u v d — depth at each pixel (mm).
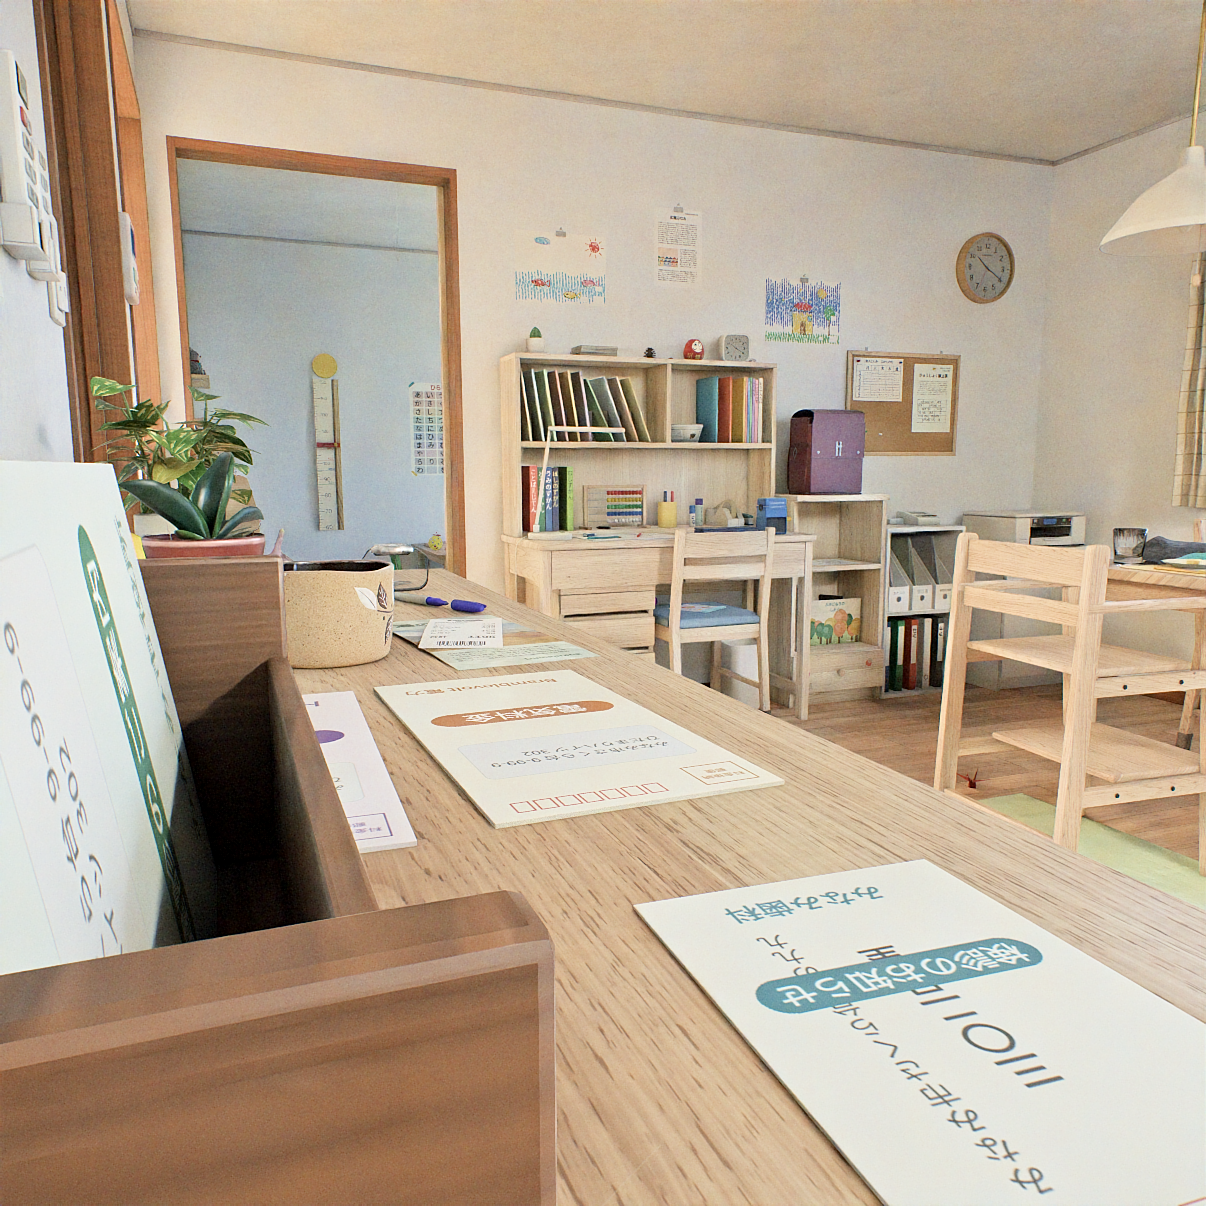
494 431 3841
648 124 3906
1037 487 4839
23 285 993
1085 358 4539
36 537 144
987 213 4553
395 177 3637
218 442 1079
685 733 474
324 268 6243
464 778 406
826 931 274
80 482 203
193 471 1021
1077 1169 183
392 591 667
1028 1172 182
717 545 3528
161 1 3044
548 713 513
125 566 246
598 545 3494
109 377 2105
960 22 3192
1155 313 4198
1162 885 2375
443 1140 56
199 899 238
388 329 6434
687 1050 221
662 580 3621
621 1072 213
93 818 137
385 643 662
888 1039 223
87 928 119
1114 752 2502
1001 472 4785
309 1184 53
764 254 4167
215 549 693
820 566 4091
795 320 4258
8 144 887
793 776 414
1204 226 2712
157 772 215
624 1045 223
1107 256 4404
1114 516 4437
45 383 1084
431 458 6647
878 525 4191
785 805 379
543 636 750
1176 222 2454
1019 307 4692
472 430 3809
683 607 3860
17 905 94
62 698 136
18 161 891
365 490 6516
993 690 4444
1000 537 4431
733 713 520
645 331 4016
